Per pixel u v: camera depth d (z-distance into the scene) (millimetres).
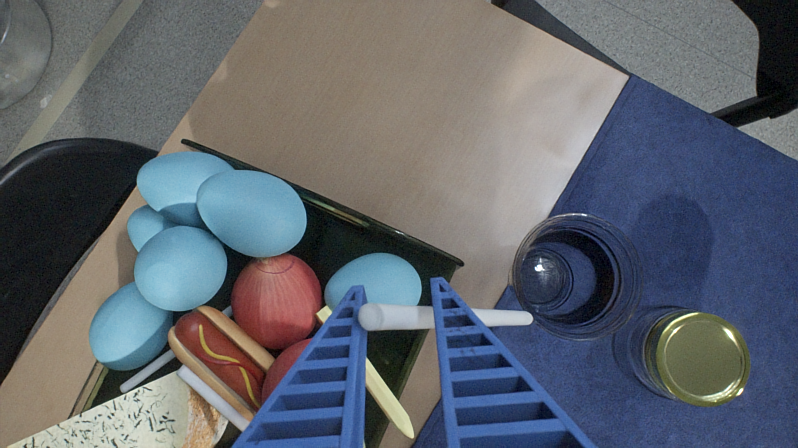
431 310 166
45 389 497
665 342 370
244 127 526
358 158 512
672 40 1266
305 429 121
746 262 466
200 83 1337
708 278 466
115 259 513
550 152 499
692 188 480
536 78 512
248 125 526
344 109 521
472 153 504
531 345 468
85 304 508
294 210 329
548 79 511
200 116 531
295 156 517
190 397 335
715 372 365
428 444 461
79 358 500
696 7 1275
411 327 155
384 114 517
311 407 129
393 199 503
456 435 109
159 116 1331
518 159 500
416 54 525
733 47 1252
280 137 521
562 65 512
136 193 523
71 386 496
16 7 1244
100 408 337
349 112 520
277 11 544
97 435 335
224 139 525
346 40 533
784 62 599
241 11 1362
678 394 363
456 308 145
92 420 337
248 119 527
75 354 501
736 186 477
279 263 353
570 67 511
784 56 596
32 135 1346
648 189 483
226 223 310
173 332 333
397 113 516
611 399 456
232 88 533
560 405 458
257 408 355
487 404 116
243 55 538
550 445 111
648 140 490
